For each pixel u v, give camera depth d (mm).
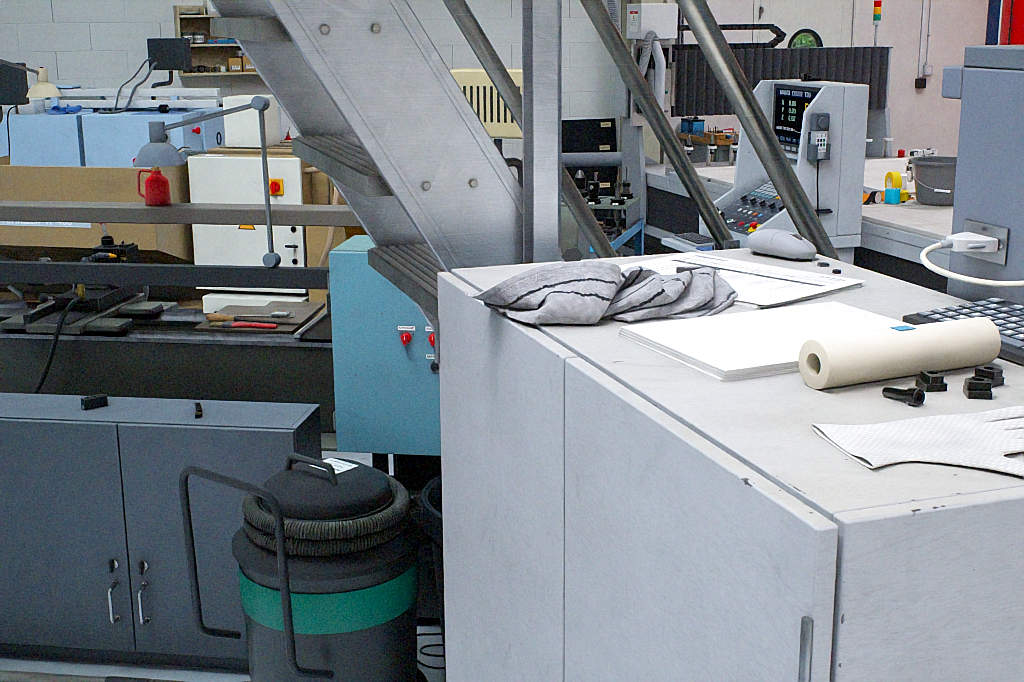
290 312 4269
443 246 2002
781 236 1884
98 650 3865
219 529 3672
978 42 11678
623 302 1517
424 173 1966
